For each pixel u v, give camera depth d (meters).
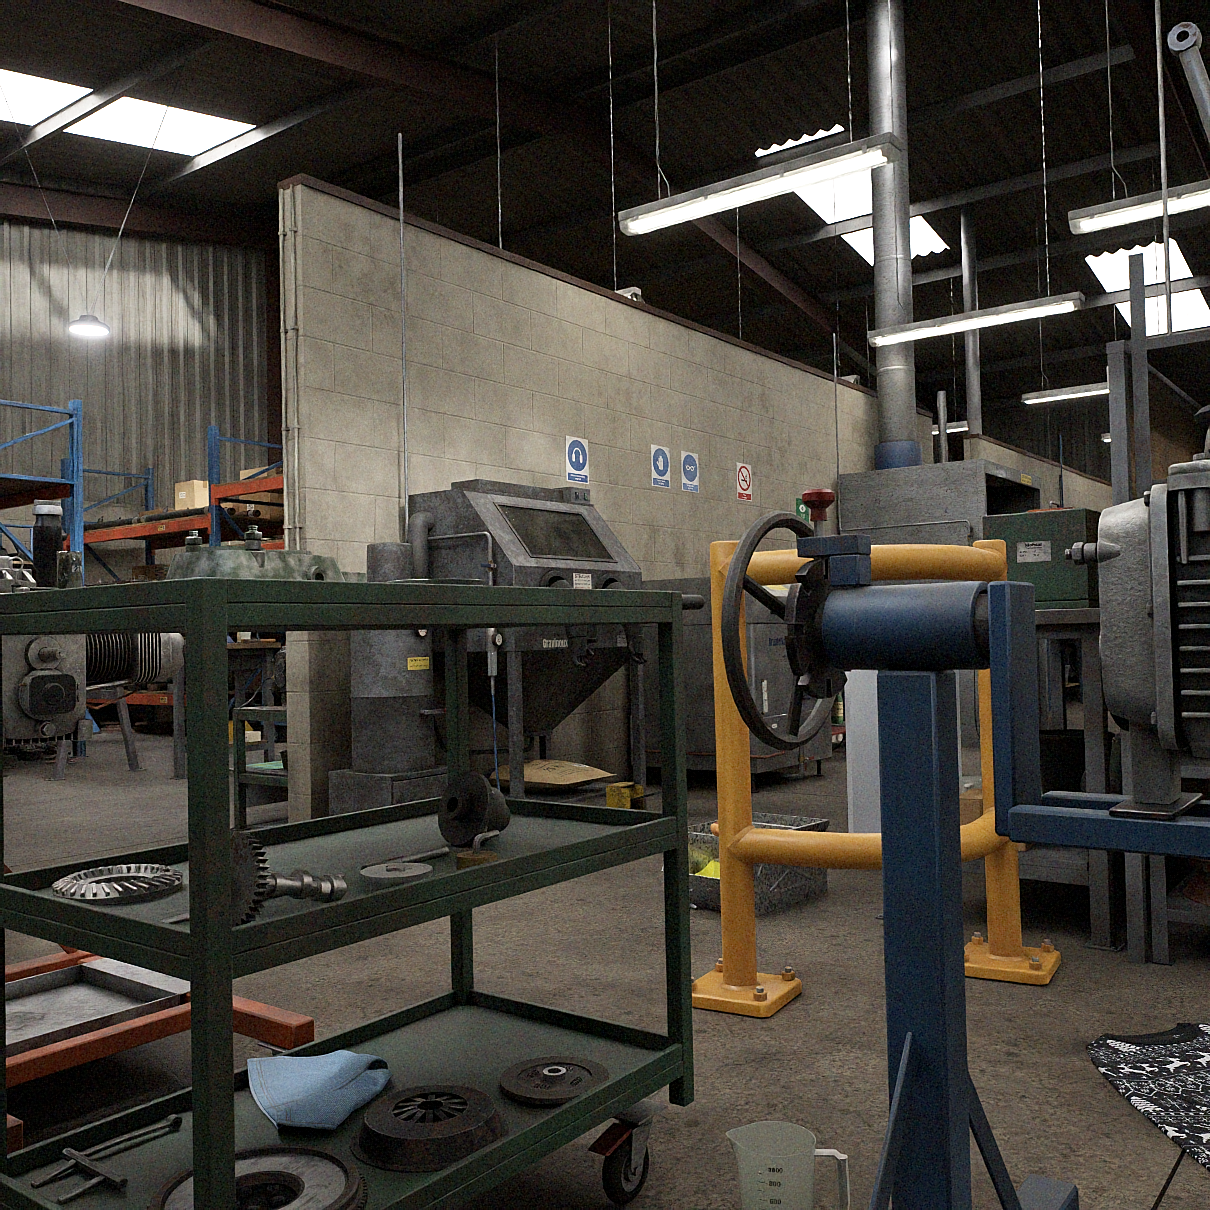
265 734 7.464
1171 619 0.917
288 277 4.863
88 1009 2.303
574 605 1.579
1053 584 3.083
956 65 10.370
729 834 2.643
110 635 2.365
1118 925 3.229
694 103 11.236
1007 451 12.456
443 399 5.454
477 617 1.422
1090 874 3.021
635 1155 1.714
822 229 13.452
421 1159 1.416
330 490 4.888
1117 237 13.030
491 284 5.755
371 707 4.599
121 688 7.732
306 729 4.770
